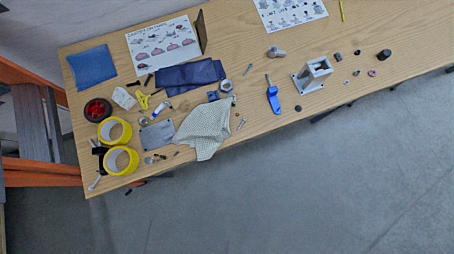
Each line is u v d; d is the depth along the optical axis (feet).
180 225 4.676
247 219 4.671
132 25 2.738
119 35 2.670
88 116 2.306
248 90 2.428
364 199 4.712
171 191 4.870
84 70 2.525
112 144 2.166
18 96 2.329
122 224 4.716
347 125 5.155
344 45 2.545
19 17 2.198
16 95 2.330
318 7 2.694
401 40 2.539
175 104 2.409
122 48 2.620
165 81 2.386
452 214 4.602
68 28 2.474
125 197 4.863
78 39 2.656
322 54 2.523
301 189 4.802
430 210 4.629
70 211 4.821
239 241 4.562
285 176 4.886
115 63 2.568
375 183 4.793
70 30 2.506
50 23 2.353
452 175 4.802
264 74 2.475
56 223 4.765
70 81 2.520
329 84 2.421
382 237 4.514
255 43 2.587
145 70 2.530
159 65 2.542
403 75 2.423
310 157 4.982
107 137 2.282
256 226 4.629
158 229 4.669
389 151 4.968
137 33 2.668
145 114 2.388
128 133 2.249
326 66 2.126
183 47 2.597
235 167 4.971
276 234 4.577
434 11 2.624
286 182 4.851
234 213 4.711
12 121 3.803
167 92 2.420
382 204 4.678
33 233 4.730
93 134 2.344
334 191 4.771
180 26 2.678
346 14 2.657
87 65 2.531
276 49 2.453
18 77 2.288
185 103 2.408
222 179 4.908
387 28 2.587
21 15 2.186
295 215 4.665
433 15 2.610
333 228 4.578
